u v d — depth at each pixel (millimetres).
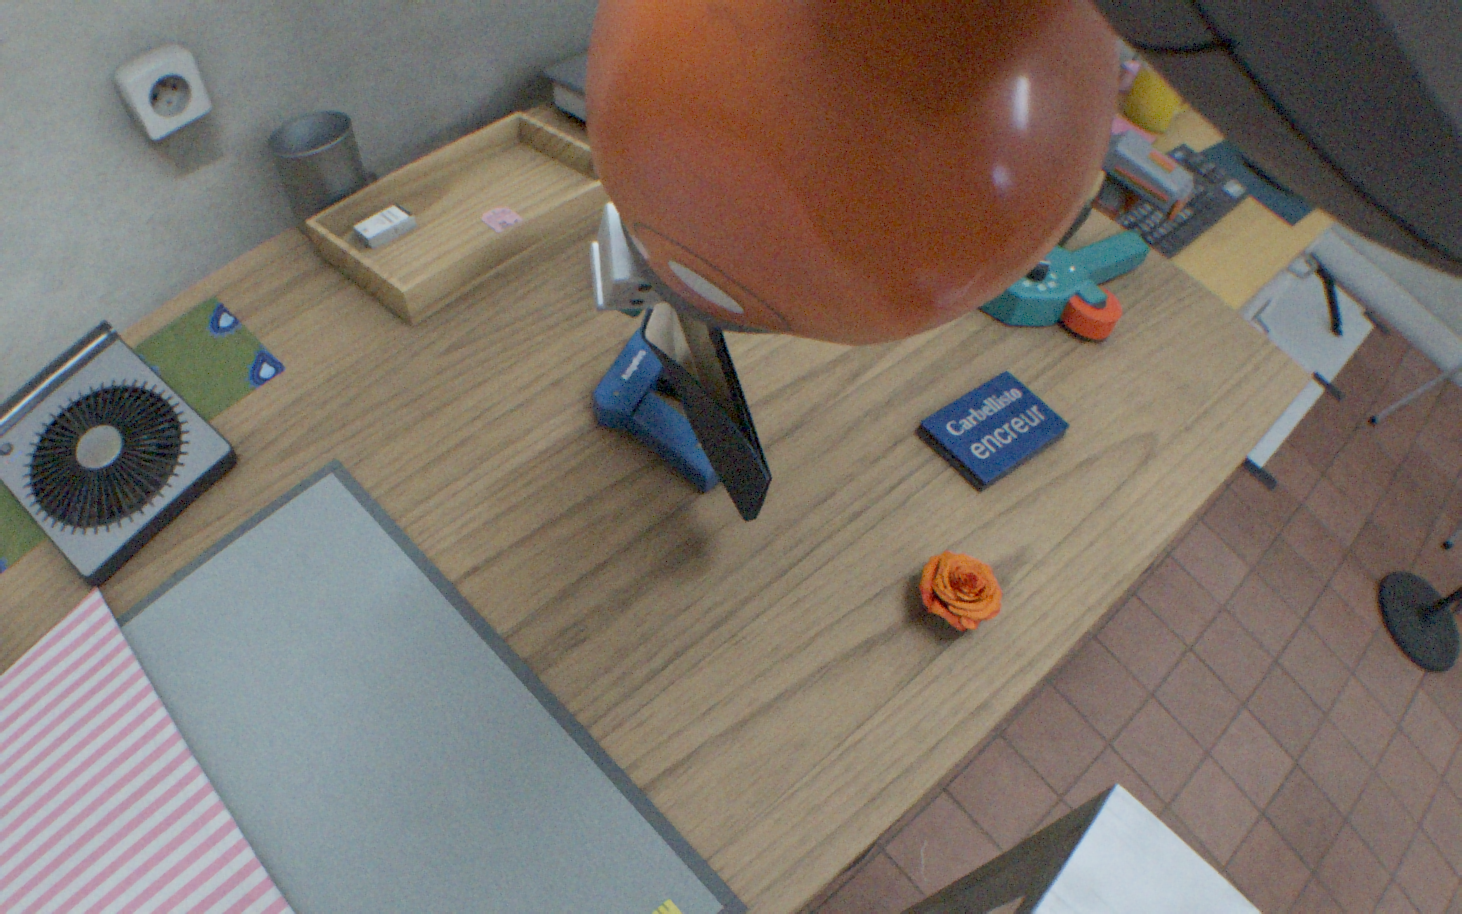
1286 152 51
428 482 601
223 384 654
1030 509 571
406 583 568
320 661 551
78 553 571
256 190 718
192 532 601
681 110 130
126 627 571
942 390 613
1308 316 1819
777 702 527
